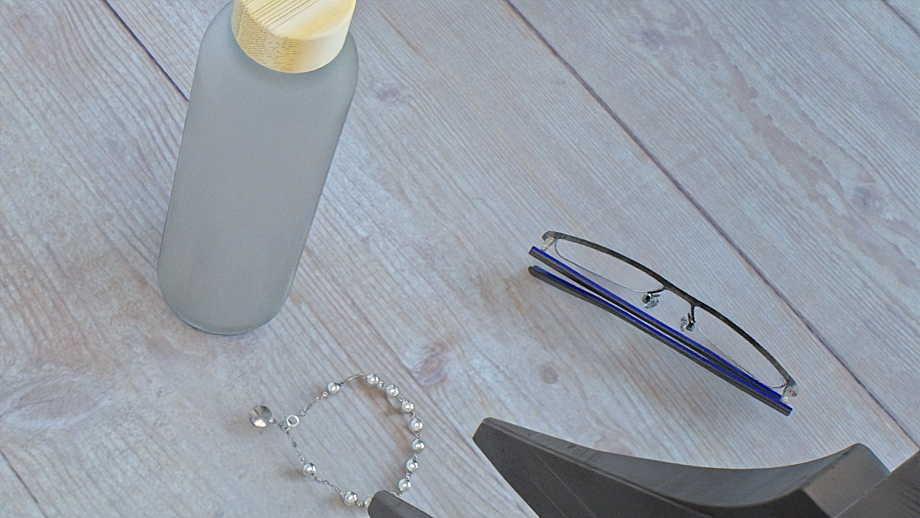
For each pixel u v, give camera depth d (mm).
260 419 908
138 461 900
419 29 1037
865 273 981
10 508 884
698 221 989
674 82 1032
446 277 962
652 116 1020
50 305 938
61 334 930
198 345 933
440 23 1040
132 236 960
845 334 962
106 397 915
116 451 902
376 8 1042
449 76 1023
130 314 938
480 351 942
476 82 1023
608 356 946
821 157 1015
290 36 738
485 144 1003
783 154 1014
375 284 957
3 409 908
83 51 1014
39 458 897
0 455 896
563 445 486
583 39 1042
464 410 926
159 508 889
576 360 944
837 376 950
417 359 938
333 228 971
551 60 1034
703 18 1056
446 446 915
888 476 364
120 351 928
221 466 902
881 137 1025
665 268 974
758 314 964
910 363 956
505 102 1018
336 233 970
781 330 961
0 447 899
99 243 957
